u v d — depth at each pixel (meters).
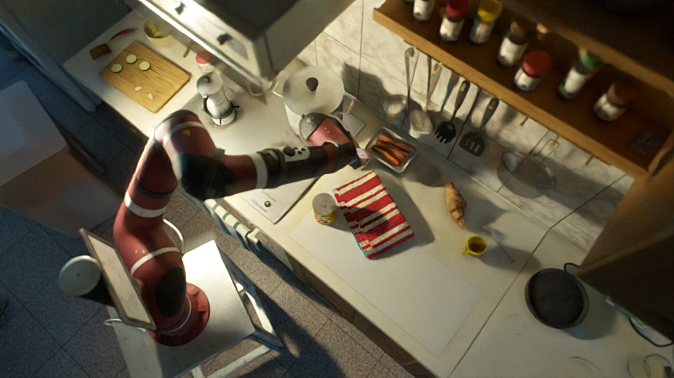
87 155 2.395
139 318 1.022
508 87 0.945
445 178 1.538
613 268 0.794
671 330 0.821
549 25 0.686
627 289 0.818
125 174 2.561
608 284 0.843
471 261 1.424
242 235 1.670
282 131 1.615
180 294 1.195
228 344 1.452
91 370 2.160
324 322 2.227
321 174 1.152
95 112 2.726
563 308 1.349
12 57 2.895
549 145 1.167
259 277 2.320
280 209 1.494
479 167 1.460
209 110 1.572
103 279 0.954
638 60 0.642
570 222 1.359
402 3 1.058
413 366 1.756
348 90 1.658
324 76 1.451
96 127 2.685
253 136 1.609
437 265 1.419
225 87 1.693
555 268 1.389
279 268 2.336
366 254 1.432
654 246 0.682
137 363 1.434
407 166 1.534
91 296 0.953
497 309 1.366
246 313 1.488
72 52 2.365
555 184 1.225
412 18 1.040
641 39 0.656
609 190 1.147
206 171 0.936
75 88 2.510
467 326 1.348
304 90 1.425
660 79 0.636
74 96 2.541
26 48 2.199
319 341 2.193
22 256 2.384
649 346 1.320
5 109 1.934
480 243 1.422
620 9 0.665
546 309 1.348
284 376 2.134
